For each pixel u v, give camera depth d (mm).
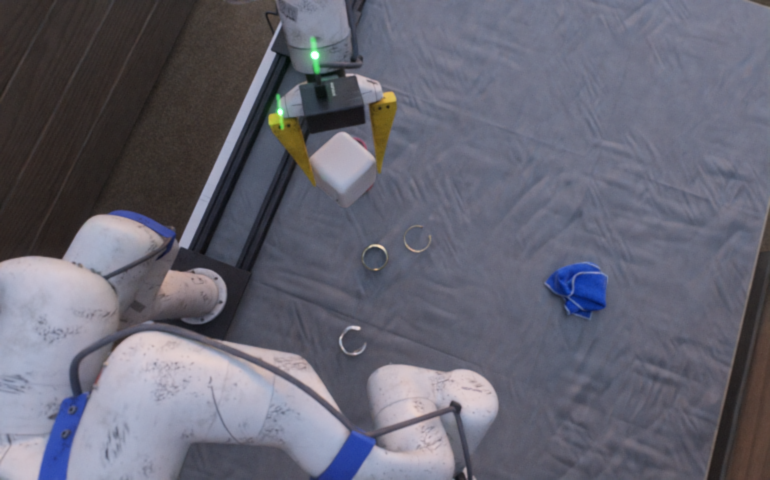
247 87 1784
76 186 1576
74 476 279
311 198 958
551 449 874
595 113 993
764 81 1008
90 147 1575
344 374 897
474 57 1016
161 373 294
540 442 876
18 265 330
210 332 874
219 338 872
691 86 1005
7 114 1241
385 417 417
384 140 568
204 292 810
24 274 323
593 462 870
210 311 870
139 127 1753
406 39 1023
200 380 307
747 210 957
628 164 973
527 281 929
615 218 953
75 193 1583
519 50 1019
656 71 1011
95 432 281
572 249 941
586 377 897
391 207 955
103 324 347
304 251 939
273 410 333
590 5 1039
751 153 979
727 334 912
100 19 1426
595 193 962
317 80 400
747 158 977
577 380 896
